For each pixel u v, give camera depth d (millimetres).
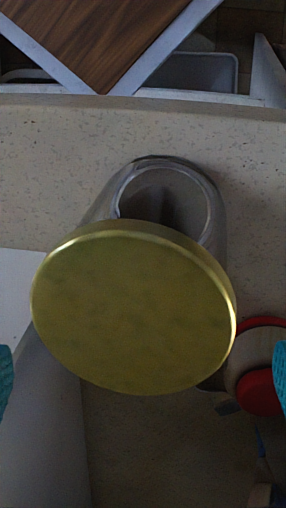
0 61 1176
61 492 335
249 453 404
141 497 474
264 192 278
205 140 268
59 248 192
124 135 276
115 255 188
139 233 182
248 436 392
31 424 258
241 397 294
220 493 446
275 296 313
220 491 444
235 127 261
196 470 430
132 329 206
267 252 298
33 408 259
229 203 286
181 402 383
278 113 273
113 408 403
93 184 296
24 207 315
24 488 252
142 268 189
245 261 304
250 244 297
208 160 274
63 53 330
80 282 198
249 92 1106
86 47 325
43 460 285
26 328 244
